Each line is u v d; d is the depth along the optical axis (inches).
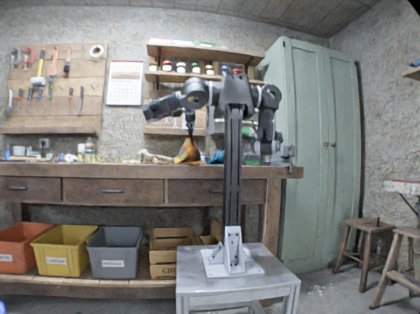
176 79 61.31
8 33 54.98
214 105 32.12
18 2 53.88
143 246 60.88
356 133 60.51
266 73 66.39
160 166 39.91
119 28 61.86
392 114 52.18
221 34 68.39
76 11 59.22
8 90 53.90
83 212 61.11
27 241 38.37
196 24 66.49
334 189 59.31
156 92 62.66
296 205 56.80
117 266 41.18
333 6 57.37
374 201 58.30
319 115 57.95
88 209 61.27
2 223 55.73
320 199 57.99
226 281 27.02
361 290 45.82
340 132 59.53
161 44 56.10
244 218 64.31
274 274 28.42
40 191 36.10
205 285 26.01
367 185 61.42
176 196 40.99
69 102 56.17
